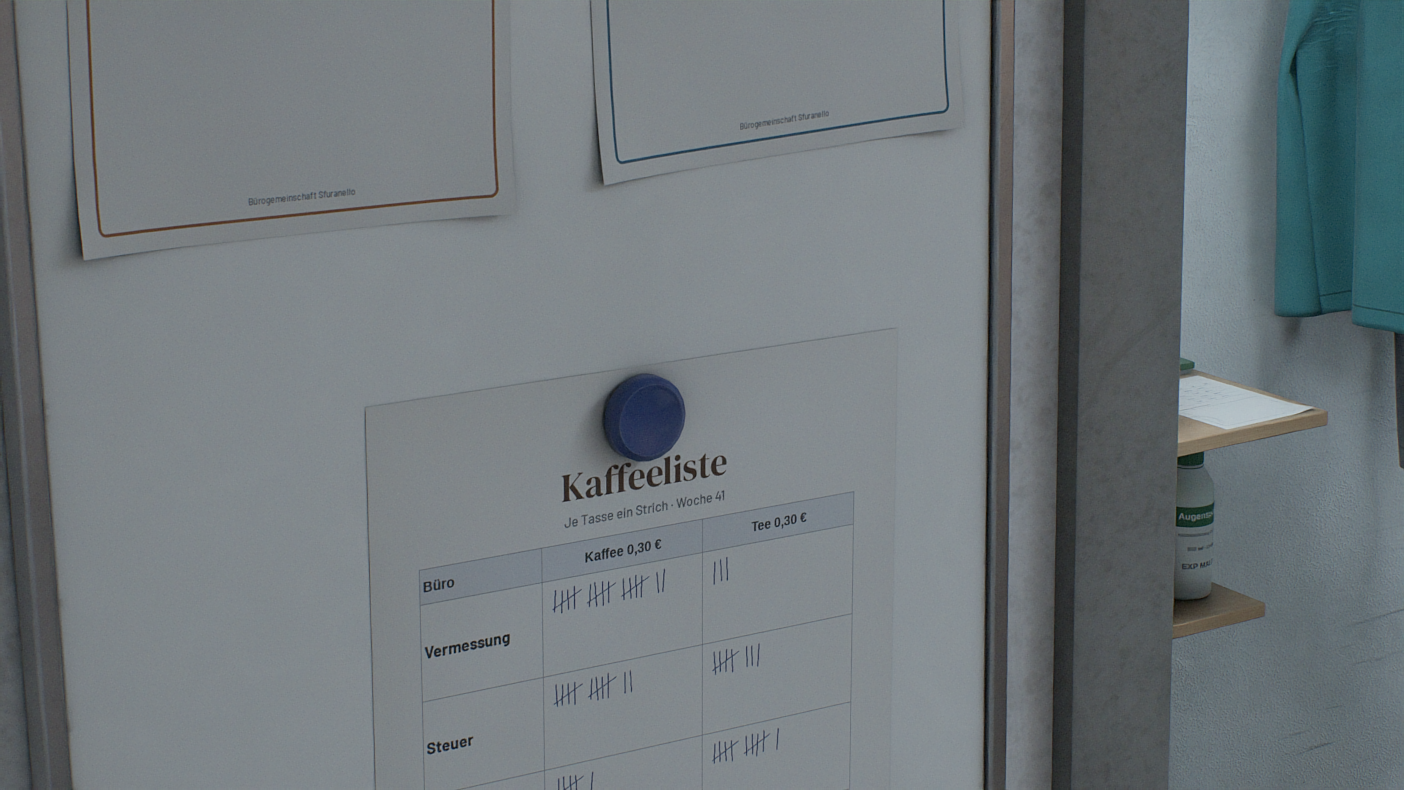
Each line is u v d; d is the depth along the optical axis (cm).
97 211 91.3
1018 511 115.5
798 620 109.1
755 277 104.9
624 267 102.0
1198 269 403.8
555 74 99.0
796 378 106.7
